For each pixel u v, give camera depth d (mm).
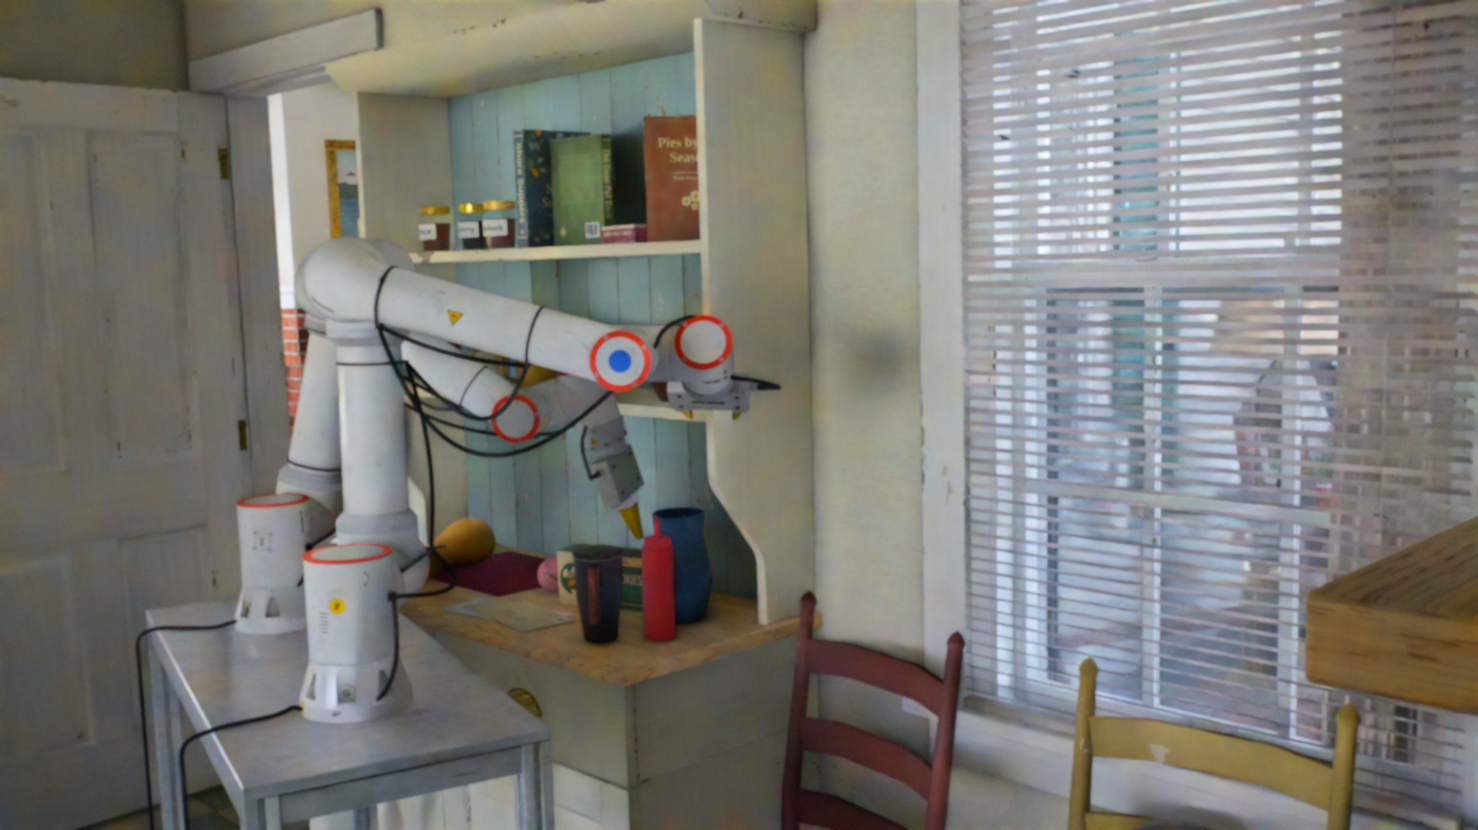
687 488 2654
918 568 2290
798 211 2367
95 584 3784
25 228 3605
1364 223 1743
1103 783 2058
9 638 3635
